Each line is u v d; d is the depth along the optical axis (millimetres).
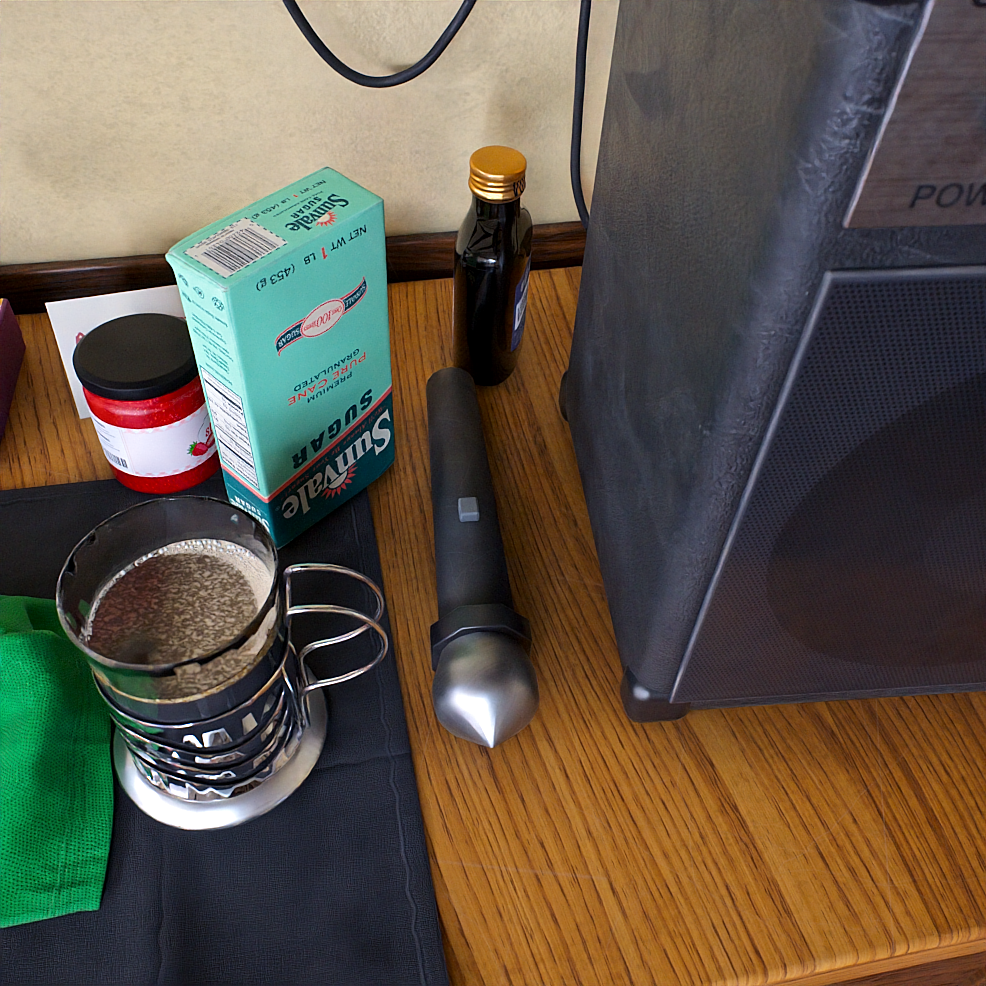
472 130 637
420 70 570
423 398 604
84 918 394
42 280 643
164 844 414
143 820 421
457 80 609
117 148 598
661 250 360
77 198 617
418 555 523
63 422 576
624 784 443
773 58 253
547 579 517
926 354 286
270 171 629
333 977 382
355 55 585
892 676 437
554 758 450
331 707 460
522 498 554
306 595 501
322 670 473
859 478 327
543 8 588
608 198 440
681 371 342
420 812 429
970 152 237
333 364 460
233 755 393
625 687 446
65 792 419
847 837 432
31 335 625
